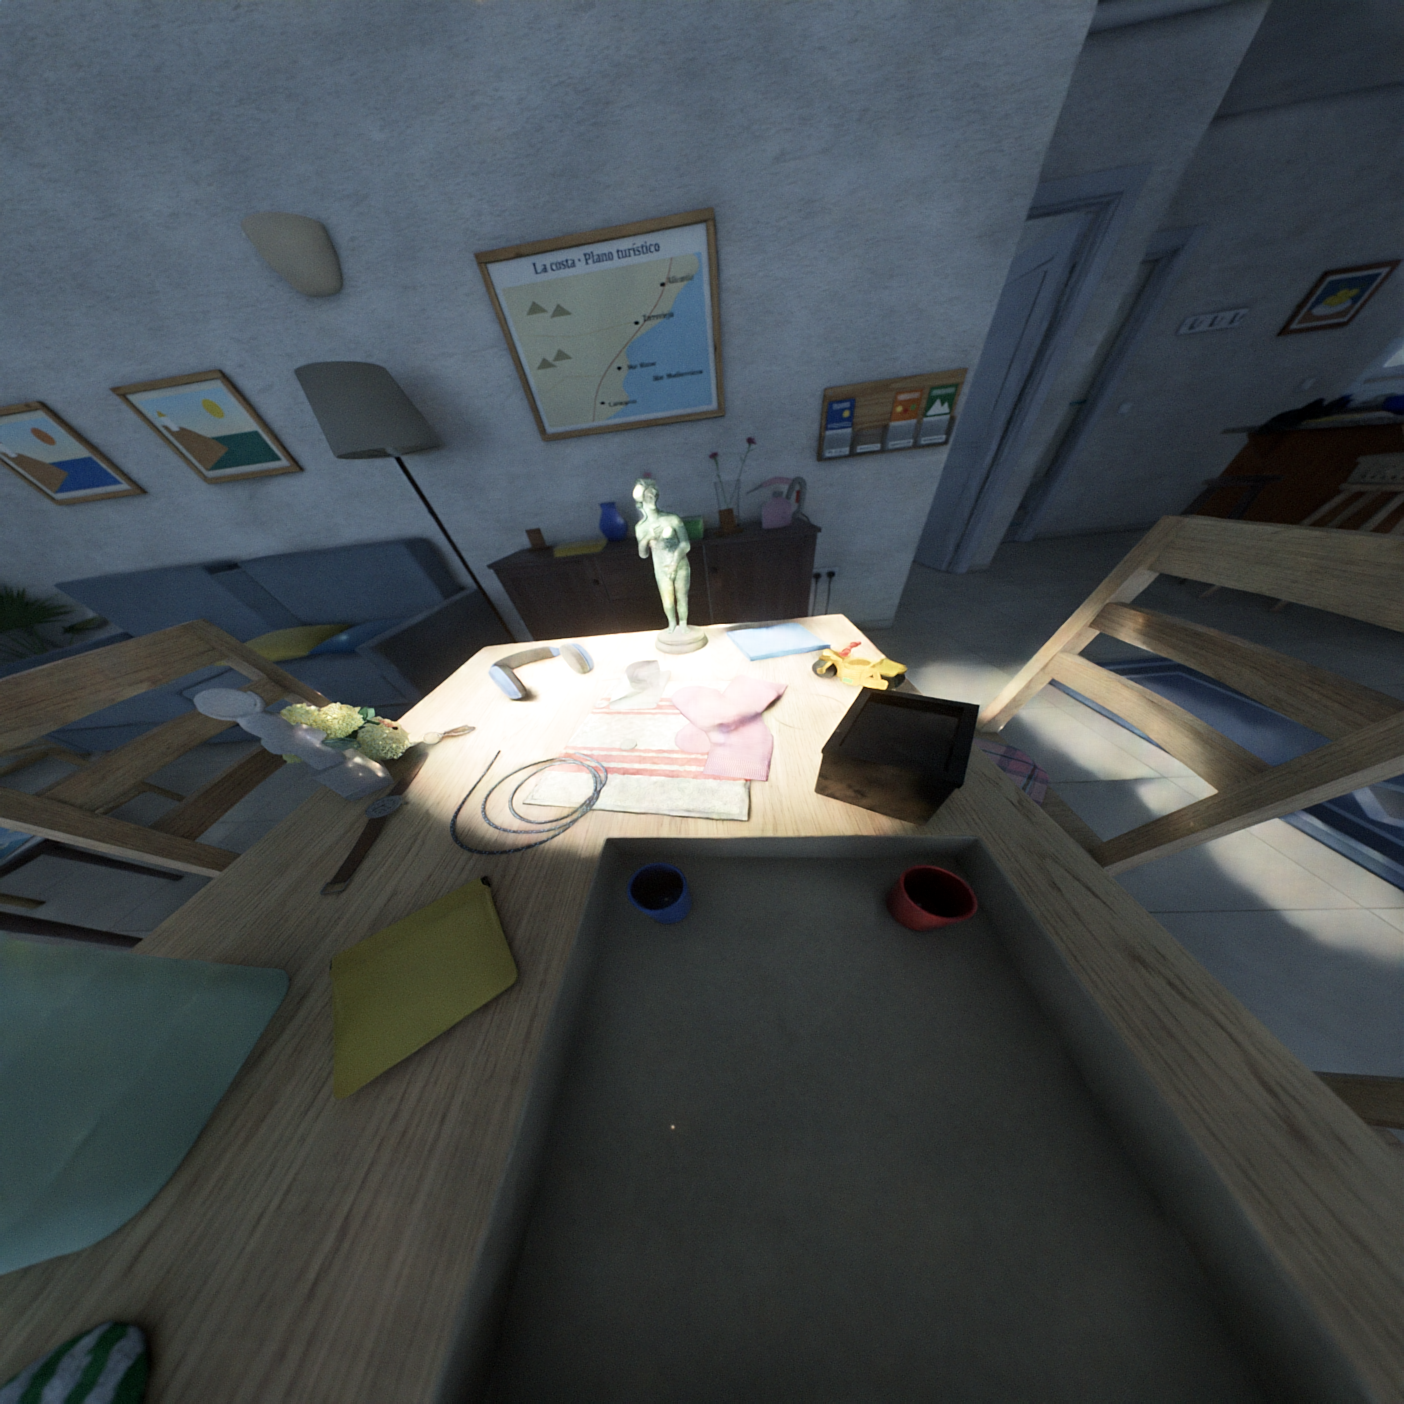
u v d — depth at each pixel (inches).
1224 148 77.25
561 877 12.81
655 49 35.95
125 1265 6.94
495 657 30.83
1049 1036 8.09
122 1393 5.75
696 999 9.36
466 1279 6.42
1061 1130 7.00
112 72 36.98
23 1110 6.49
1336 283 90.85
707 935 10.61
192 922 12.91
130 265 46.44
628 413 57.02
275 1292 6.52
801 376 54.02
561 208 43.00
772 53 36.07
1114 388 106.09
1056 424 87.48
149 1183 7.56
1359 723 12.90
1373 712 12.61
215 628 24.27
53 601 83.85
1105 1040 7.05
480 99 37.95
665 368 53.08
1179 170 61.47
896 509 67.86
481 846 14.33
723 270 46.47
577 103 38.09
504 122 38.91
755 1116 7.58
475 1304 5.43
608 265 45.90
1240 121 74.94
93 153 40.45
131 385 54.59
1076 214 75.02
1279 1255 5.81
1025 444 90.52
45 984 7.02
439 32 35.40
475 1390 5.33
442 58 36.35
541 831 14.45
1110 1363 5.23
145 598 74.55
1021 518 175.95
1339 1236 5.88
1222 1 50.83
